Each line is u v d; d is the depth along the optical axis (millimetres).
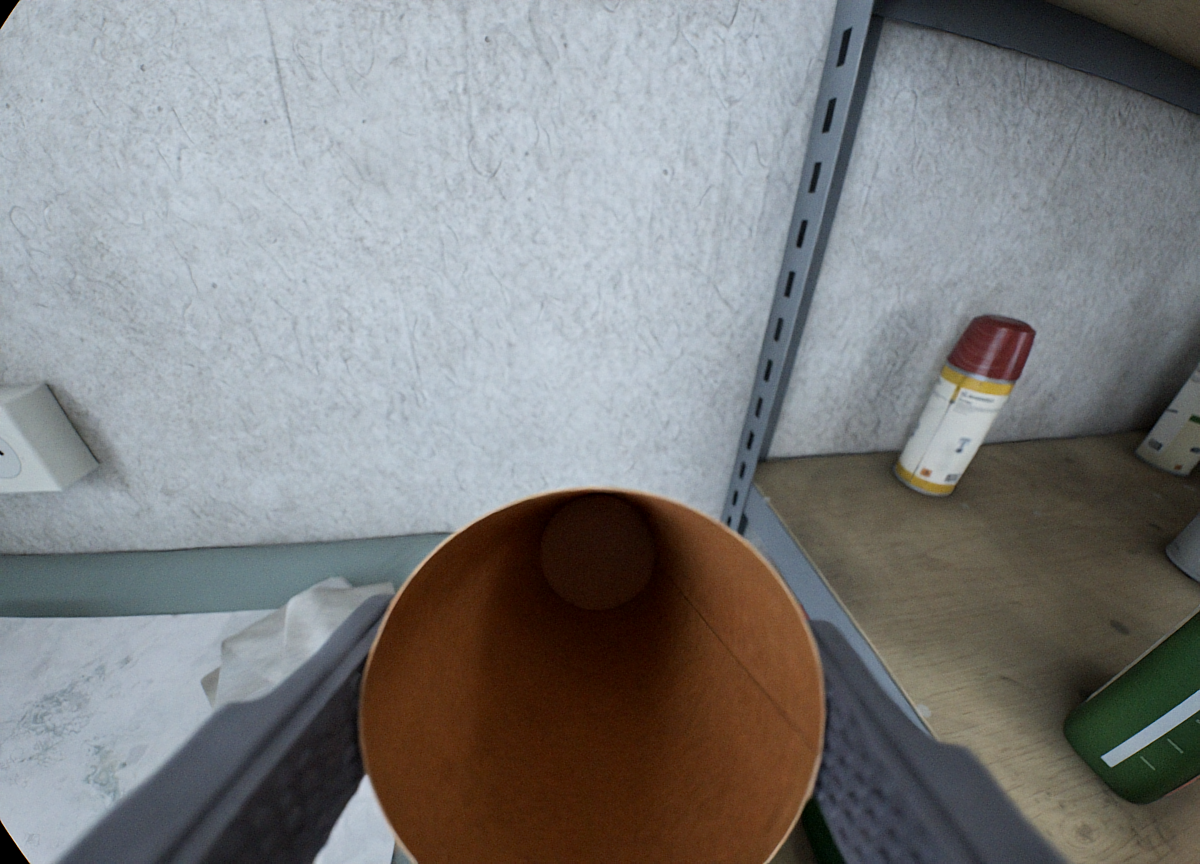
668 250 304
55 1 167
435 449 363
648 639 151
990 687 221
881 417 431
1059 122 294
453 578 92
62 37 178
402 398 332
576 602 187
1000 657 237
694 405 383
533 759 97
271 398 313
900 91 269
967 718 206
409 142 243
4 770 191
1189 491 395
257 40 203
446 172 255
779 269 326
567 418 368
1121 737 168
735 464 421
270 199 245
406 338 307
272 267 265
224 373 296
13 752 202
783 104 264
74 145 207
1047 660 234
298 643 286
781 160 283
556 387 350
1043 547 321
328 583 332
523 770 93
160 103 208
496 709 104
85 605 306
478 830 74
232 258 258
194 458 328
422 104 234
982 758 189
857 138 282
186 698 255
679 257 308
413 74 226
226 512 361
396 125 237
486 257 286
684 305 329
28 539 339
